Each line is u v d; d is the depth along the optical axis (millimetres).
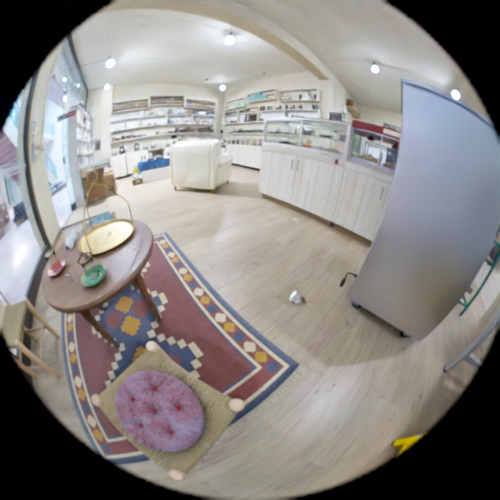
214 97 4999
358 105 3954
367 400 336
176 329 705
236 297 947
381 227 600
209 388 273
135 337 600
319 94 2869
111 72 1645
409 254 506
